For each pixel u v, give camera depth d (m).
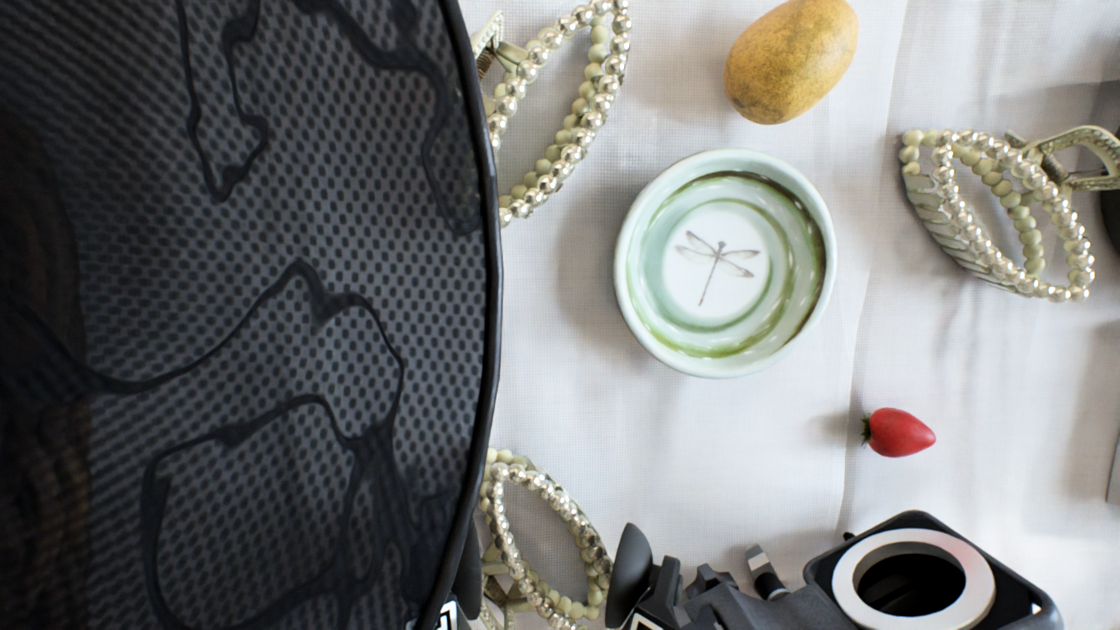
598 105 0.237
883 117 0.289
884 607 0.309
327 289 0.114
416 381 0.120
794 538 0.318
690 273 0.278
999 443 0.327
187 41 0.104
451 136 0.119
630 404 0.293
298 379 0.113
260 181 0.109
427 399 0.120
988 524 0.334
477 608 0.239
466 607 0.239
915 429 0.291
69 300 0.102
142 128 0.103
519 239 0.272
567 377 0.286
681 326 0.280
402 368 0.119
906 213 0.298
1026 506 0.335
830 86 0.243
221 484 0.109
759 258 0.282
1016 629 0.239
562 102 0.266
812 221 0.272
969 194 0.302
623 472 0.298
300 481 0.113
